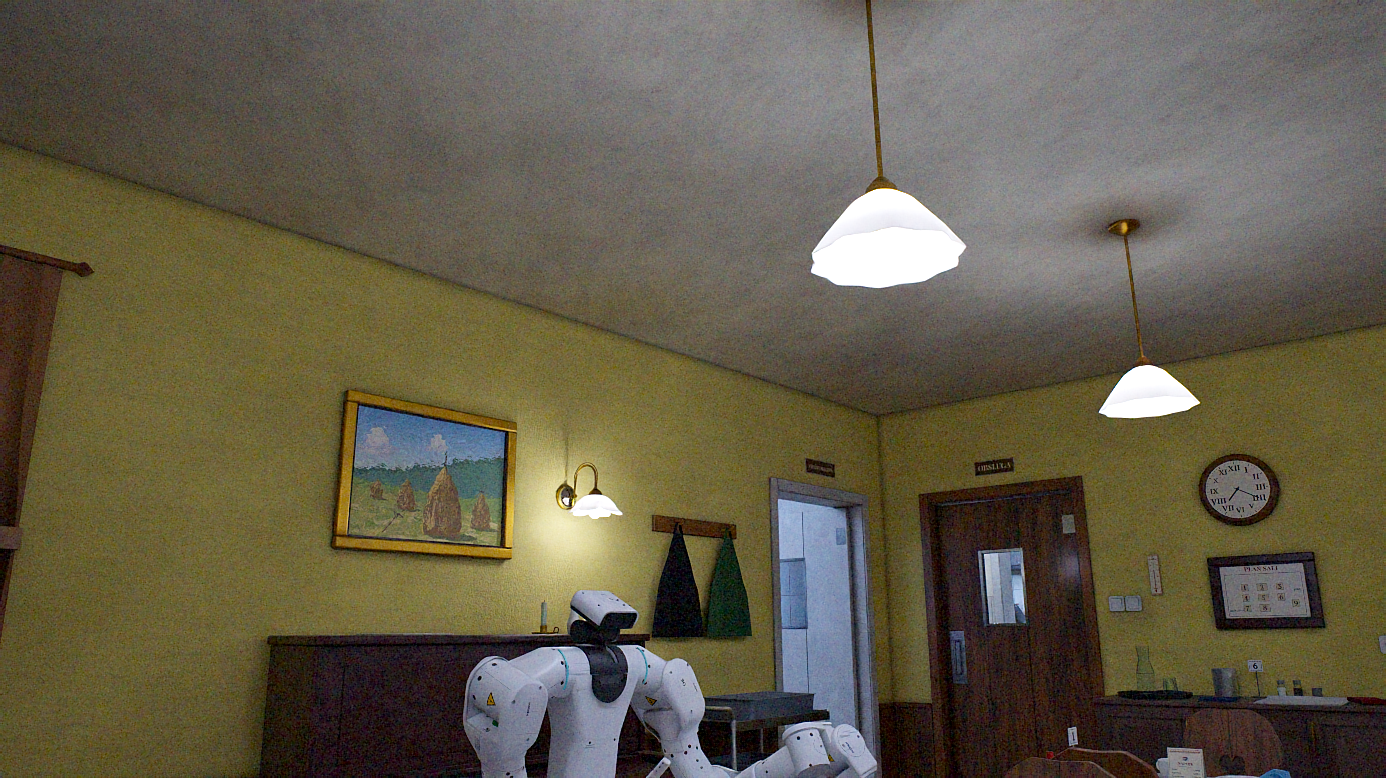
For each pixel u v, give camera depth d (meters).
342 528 3.294
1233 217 3.291
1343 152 2.830
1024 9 2.174
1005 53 2.344
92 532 2.726
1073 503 5.340
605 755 1.904
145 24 2.195
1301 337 4.680
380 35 2.256
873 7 2.168
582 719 1.859
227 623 2.972
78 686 2.630
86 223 2.855
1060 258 3.660
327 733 2.796
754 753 4.520
